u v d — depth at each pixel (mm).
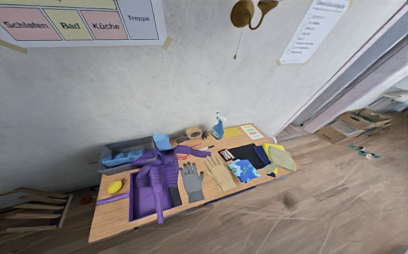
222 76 637
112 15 356
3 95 431
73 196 1180
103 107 579
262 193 1272
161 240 970
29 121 530
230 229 1039
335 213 1161
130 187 611
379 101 1774
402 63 1131
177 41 455
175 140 914
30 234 965
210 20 434
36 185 926
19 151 638
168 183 662
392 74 1197
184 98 679
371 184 1396
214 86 674
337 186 1362
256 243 979
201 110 799
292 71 759
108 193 591
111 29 379
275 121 1271
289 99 1009
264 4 341
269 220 1098
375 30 693
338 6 525
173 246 947
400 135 2085
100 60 433
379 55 1209
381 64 1235
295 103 1092
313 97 1078
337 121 1755
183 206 590
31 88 439
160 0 361
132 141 802
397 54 1143
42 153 694
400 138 2026
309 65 761
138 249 926
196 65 550
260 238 1003
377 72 1269
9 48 349
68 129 619
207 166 744
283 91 897
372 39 727
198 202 606
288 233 1035
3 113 476
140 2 352
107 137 744
